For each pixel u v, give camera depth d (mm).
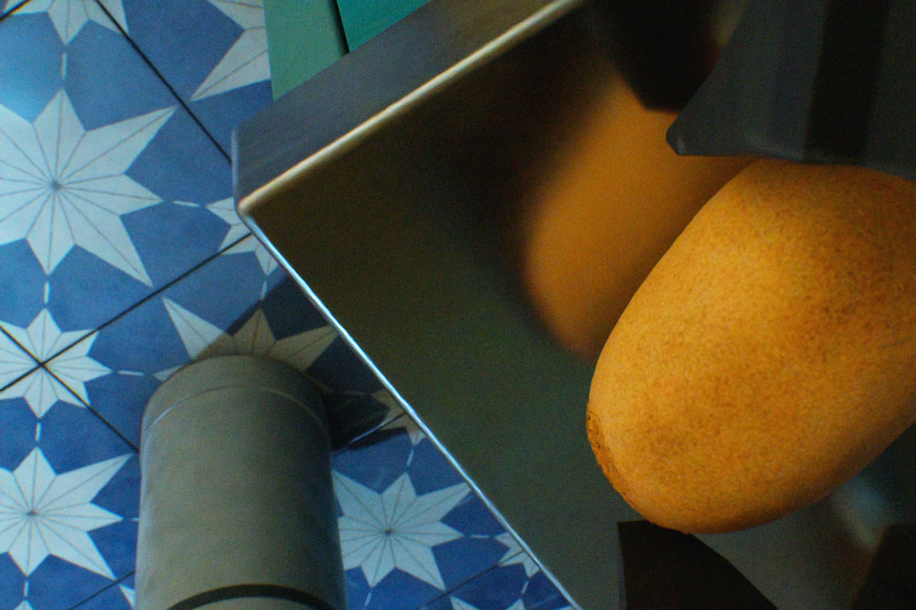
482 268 188
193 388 1191
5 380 1192
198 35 1028
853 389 159
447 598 1521
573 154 180
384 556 1452
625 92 175
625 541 186
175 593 980
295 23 247
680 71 175
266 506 1057
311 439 1192
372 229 180
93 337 1184
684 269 171
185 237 1140
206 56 1040
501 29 168
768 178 167
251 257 1168
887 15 94
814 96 94
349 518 1403
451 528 1448
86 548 1345
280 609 962
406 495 1400
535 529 226
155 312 1182
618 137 179
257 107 1078
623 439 175
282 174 173
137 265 1147
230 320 1206
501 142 176
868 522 246
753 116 108
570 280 193
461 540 1464
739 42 119
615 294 197
